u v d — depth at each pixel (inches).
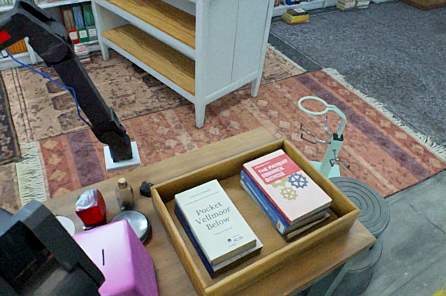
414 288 58.30
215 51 76.43
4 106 91.30
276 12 145.85
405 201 73.12
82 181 73.20
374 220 48.72
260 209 33.03
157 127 87.80
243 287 27.28
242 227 28.13
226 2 70.79
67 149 80.26
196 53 74.23
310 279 28.34
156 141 83.75
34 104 92.75
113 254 21.56
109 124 32.68
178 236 27.28
